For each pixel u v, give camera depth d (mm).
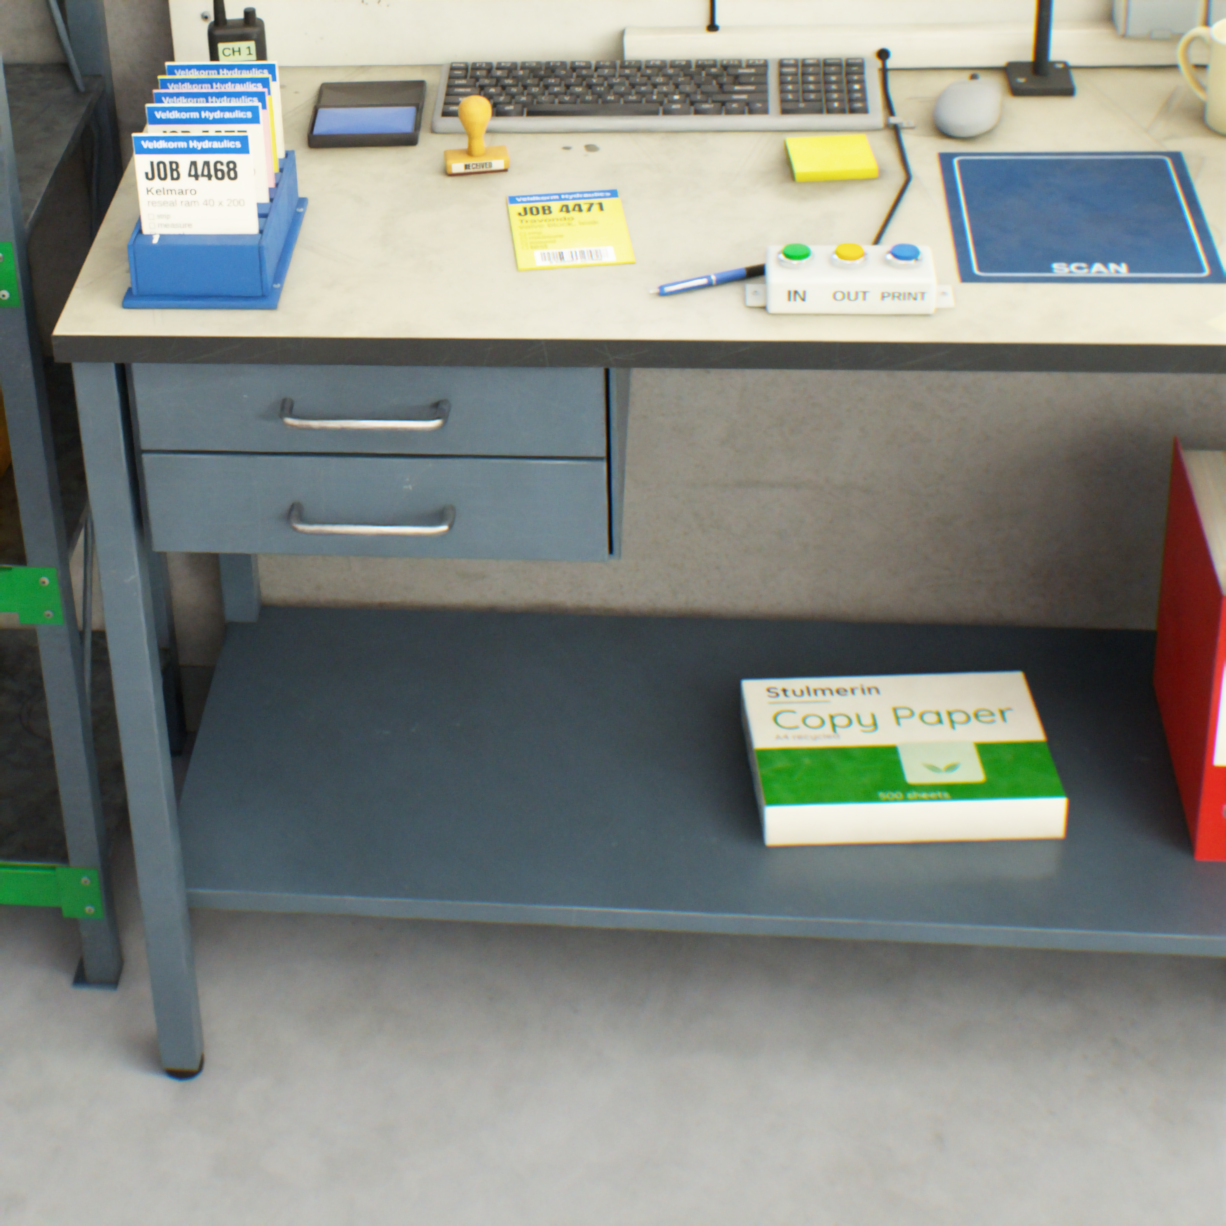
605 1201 2552
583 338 2222
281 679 2981
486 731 2867
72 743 2723
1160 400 2841
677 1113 2644
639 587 3061
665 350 2212
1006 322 2185
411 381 2303
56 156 2634
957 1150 2572
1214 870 2580
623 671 2942
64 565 2637
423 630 3043
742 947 2847
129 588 2457
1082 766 2734
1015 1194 2518
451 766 2819
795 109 2546
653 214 2413
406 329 2258
